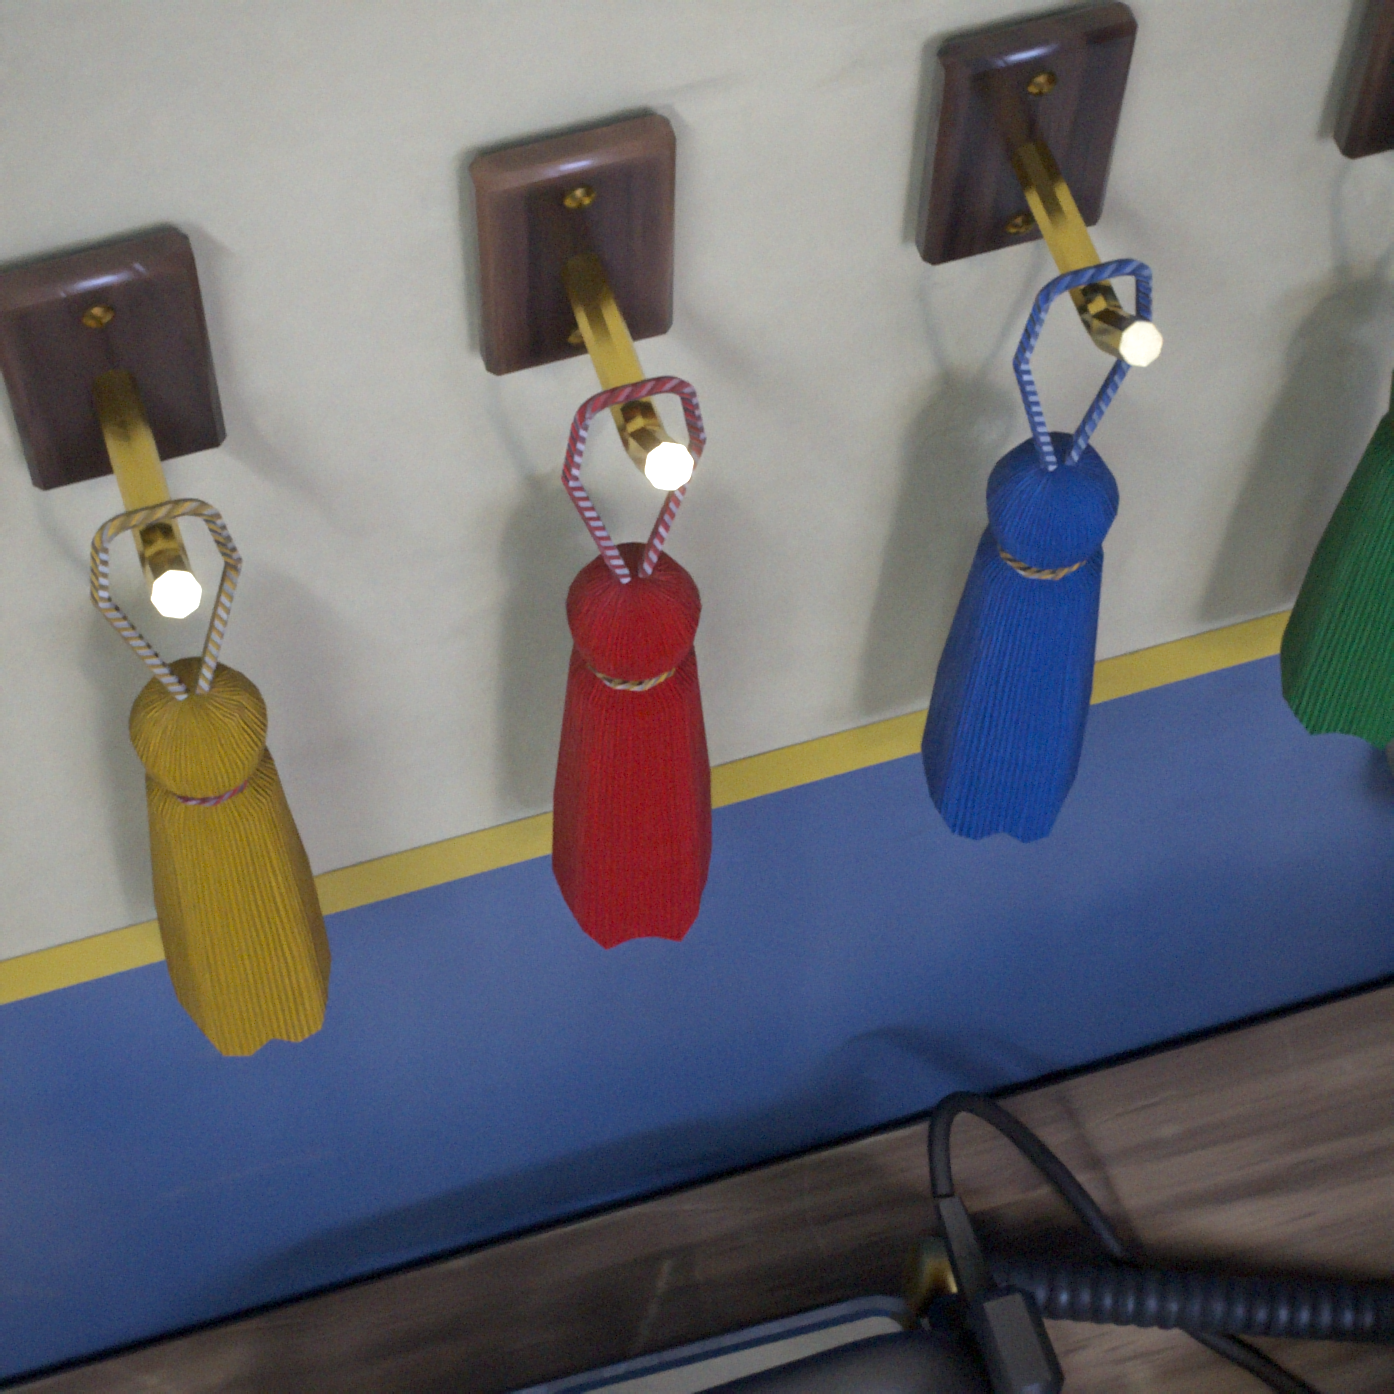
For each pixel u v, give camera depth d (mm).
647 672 686
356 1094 961
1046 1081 1118
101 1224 984
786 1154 1102
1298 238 734
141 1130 938
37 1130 918
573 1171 1059
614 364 629
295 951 739
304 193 620
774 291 691
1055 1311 1034
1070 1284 1033
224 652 744
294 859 720
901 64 641
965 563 810
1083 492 690
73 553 695
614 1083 1010
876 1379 909
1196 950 1060
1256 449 806
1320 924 1073
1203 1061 1107
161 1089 920
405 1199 1037
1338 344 777
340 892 855
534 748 823
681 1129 1057
